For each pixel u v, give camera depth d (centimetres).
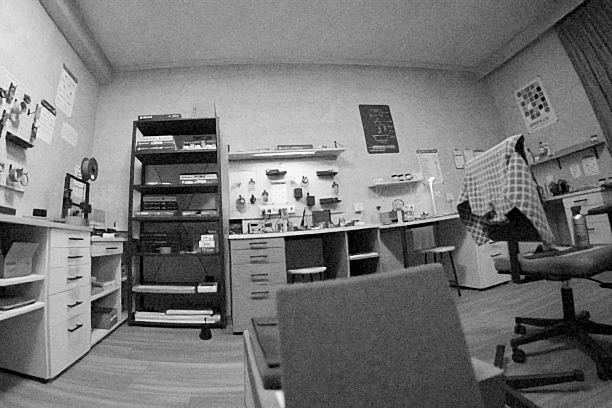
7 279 92.1
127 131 298.2
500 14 204.3
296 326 49.5
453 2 204.1
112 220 269.0
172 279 248.7
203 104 262.8
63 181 230.9
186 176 260.9
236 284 191.9
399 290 51.2
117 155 290.2
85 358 132.2
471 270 190.0
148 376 117.7
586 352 57.4
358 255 194.1
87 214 222.3
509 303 132.6
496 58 261.9
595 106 152.3
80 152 266.3
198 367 129.9
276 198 265.6
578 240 74.2
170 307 220.0
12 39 161.3
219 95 305.7
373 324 47.6
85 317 142.0
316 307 51.6
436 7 214.4
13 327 106.0
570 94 179.2
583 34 152.8
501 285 173.8
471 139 272.9
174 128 273.4
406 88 298.4
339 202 260.4
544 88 209.9
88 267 155.3
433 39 259.6
